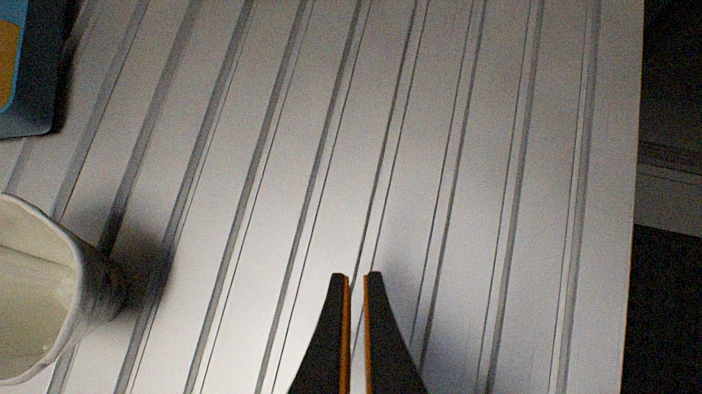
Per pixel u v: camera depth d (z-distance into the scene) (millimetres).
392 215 276
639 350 1029
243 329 261
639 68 297
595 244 267
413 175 282
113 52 314
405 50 308
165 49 313
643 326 1049
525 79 311
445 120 292
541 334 254
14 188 298
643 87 823
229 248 278
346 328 93
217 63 309
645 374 1015
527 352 252
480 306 260
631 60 299
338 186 282
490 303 272
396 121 305
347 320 96
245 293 266
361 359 254
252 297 265
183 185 287
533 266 265
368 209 278
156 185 286
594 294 259
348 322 97
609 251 266
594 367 249
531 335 255
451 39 308
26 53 266
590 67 307
